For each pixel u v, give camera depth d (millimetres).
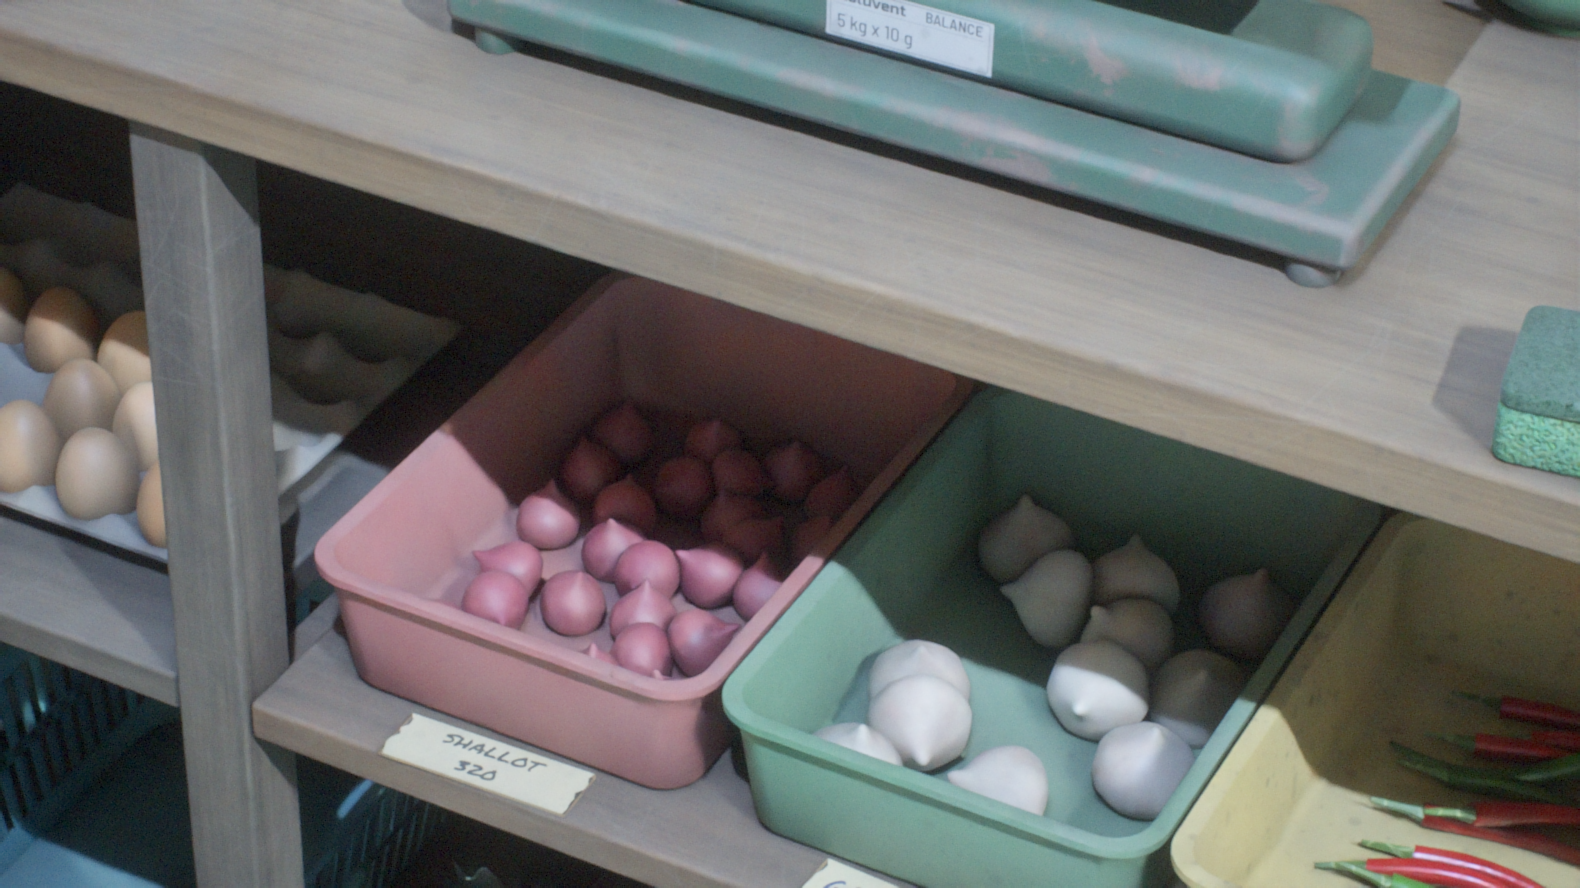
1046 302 1439
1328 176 1457
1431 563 1804
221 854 1840
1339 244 1429
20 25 1601
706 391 1969
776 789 1679
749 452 1949
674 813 1715
